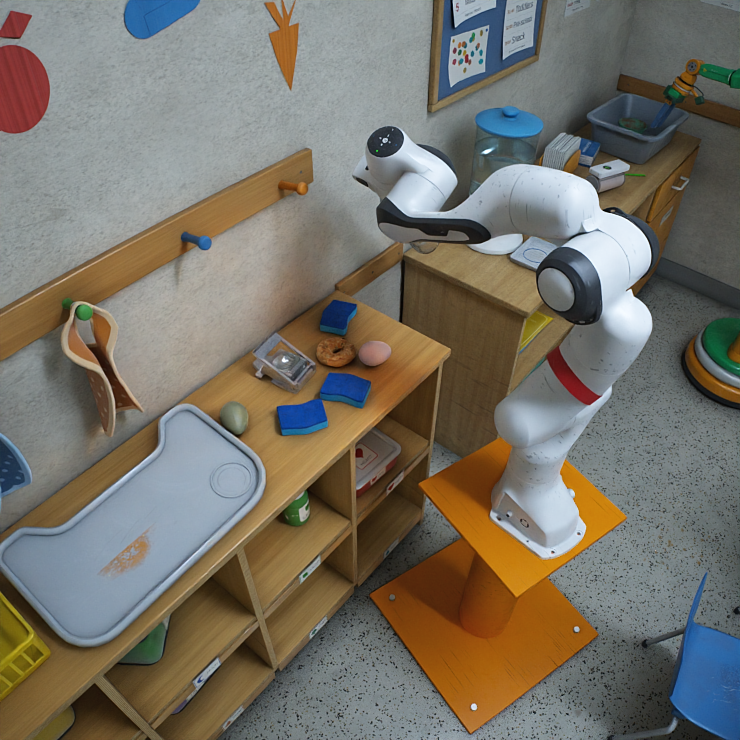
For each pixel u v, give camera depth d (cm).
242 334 150.2
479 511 140.5
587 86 243.4
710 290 295.5
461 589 193.2
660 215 249.3
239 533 118.3
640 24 248.4
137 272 114.8
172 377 138.1
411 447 176.7
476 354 194.2
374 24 133.9
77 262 105.7
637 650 179.5
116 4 88.7
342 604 186.1
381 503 204.8
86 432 125.5
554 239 96.9
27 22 79.9
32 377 109.2
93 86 92.6
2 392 105.5
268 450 132.2
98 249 107.8
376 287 188.8
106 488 125.2
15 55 81.0
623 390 253.9
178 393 142.1
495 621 173.3
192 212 118.3
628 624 185.3
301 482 126.5
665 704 168.1
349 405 141.0
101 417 120.1
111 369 118.2
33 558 109.9
